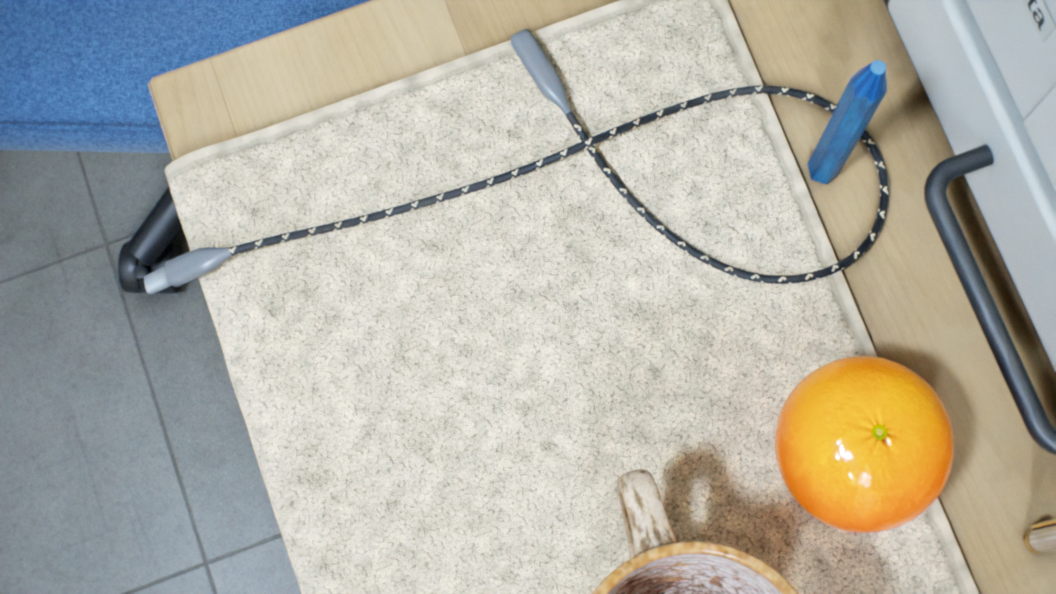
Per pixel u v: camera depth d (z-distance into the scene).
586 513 0.596
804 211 0.623
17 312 1.389
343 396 0.609
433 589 0.590
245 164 0.633
